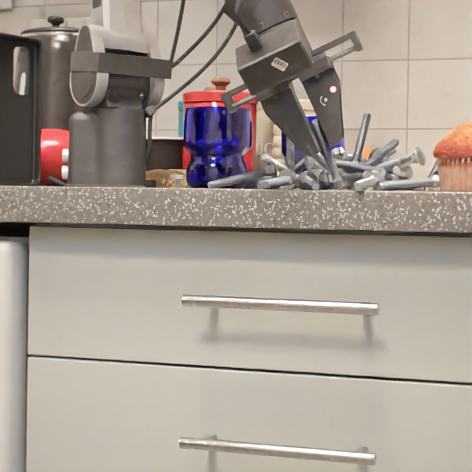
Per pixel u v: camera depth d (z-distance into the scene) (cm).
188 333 122.4
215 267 121.4
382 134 173.7
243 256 120.4
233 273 120.7
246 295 120.3
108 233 125.2
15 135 130.6
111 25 133.9
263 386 119.9
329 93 118.3
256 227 116.2
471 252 112.9
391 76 173.2
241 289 120.5
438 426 114.2
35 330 128.2
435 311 114.1
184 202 118.6
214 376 121.6
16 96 130.5
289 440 119.1
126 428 124.9
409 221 111.3
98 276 125.6
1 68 128.6
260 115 165.9
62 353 127.2
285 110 119.2
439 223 110.4
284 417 119.2
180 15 135.7
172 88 184.3
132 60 133.4
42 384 128.0
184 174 148.7
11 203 124.9
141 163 135.0
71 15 189.8
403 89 172.6
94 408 126.0
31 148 132.6
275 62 109.7
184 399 122.7
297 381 118.7
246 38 110.3
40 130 132.4
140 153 134.8
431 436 114.4
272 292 119.4
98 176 133.5
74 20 184.4
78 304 126.5
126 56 132.9
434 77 171.2
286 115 119.3
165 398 123.4
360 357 116.6
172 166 161.4
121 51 137.8
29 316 128.4
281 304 114.5
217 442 117.0
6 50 129.1
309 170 131.0
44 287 127.7
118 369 125.1
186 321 122.5
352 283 116.7
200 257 121.9
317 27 176.7
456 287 113.4
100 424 125.8
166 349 123.3
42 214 123.8
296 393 118.8
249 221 116.4
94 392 126.0
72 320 126.7
